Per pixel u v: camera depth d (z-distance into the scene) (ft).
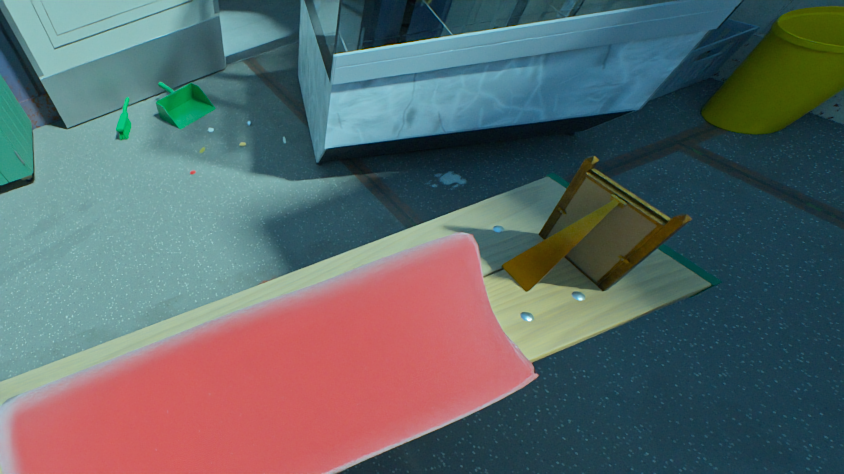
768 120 3.537
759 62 3.403
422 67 3.043
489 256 1.550
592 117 3.501
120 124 5.360
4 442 1.077
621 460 2.319
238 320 1.204
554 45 2.892
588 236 1.327
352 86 3.212
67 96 5.544
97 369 1.177
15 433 1.086
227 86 5.943
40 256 4.273
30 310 3.814
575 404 2.540
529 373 1.213
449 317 1.185
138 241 4.163
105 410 1.112
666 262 1.412
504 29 2.807
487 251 1.565
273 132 4.994
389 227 3.712
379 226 3.740
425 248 1.263
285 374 1.159
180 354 1.168
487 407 2.615
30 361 3.446
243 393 1.161
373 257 1.640
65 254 4.226
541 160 3.923
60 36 4.947
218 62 6.136
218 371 1.164
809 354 2.496
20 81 5.528
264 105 5.431
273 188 4.330
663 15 2.712
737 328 2.661
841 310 2.623
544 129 3.764
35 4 4.592
